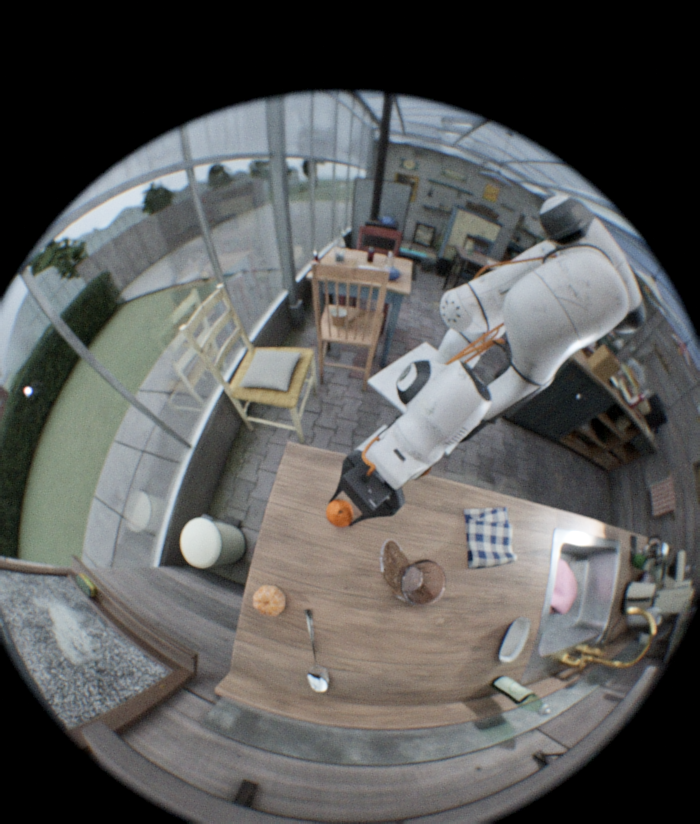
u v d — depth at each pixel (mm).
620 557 449
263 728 224
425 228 2666
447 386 254
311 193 1012
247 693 309
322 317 1410
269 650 398
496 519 499
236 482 1430
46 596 146
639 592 280
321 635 417
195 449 1114
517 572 462
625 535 480
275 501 505
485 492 528
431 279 2424
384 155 731
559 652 359
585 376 833
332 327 1292
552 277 104
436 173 1303
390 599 447
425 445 296
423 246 3046
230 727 196
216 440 1294
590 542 478
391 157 1174
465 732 223
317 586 452
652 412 646
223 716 219
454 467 1516
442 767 132
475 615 431
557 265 92
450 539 490
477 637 411
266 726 232
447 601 444
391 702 358
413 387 311
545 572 458
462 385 241
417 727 266
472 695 350
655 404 583
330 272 787
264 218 4009
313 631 417
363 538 487
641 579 340
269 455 1495
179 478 1041
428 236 2821
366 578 460
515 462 1553
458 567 469
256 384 1091
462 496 523
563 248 75
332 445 1532
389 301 1163
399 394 346
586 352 818
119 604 320
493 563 445
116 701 97
